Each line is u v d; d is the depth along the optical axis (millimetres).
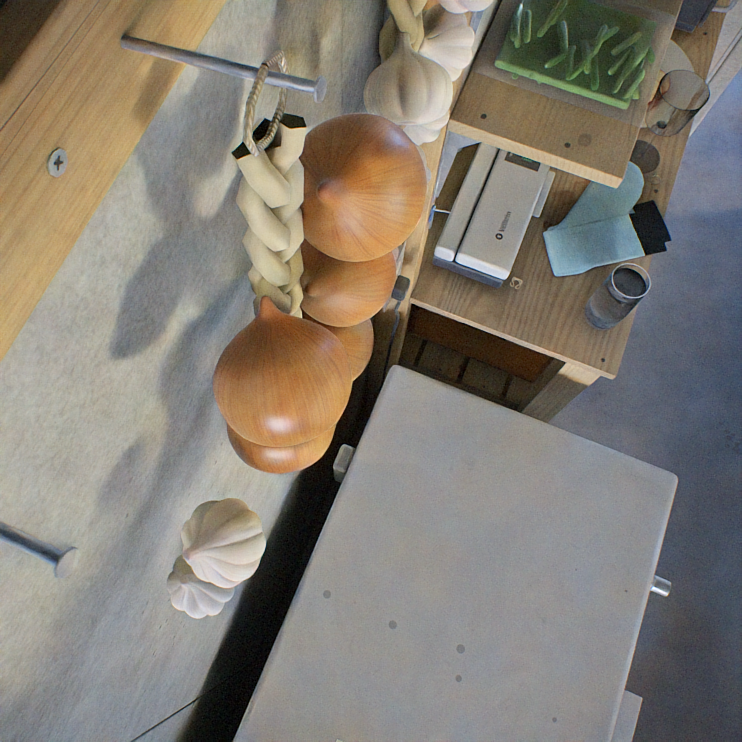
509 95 772
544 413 1449
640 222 1255
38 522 348
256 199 273
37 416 309
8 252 219
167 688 823
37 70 200
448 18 422
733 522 1972
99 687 557
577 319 1195
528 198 1192
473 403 1195
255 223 282
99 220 296
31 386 295
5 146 200
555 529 1126
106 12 220
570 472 1157
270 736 1022
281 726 1026
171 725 947
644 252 1237
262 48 389
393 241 333
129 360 378
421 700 1040
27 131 206
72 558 169
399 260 1009
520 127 758
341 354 342
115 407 384
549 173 1219
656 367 2126
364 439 1174
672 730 1794
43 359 296
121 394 385
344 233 322
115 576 491
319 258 398
